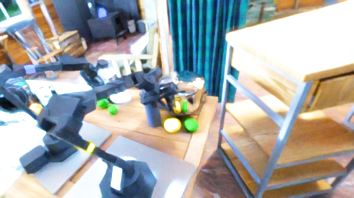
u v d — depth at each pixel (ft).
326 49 2.227
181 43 5.429
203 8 4.646
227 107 4.214
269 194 3.874
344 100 2.243
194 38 5.157
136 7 15.067
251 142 4.199
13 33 11.901
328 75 2.013
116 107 3.453
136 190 2.062
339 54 2.098
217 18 4.619
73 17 15.026
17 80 4.213
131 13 15.597
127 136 2.989
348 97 2.218
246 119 3.821
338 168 3.372
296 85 2.270
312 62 2.104
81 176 2.602
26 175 2.862
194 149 2.499
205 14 4.748
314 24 2.768
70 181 2.580
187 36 5.330
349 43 2.210
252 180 4.167
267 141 3.327
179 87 2.614
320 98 2.192
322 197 3.793
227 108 4.192
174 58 5.862
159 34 5.628
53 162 2.863
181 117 3.030
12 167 3.068
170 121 2.768
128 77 1.859
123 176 2.064
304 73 1.999
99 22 13.700
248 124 3.713
